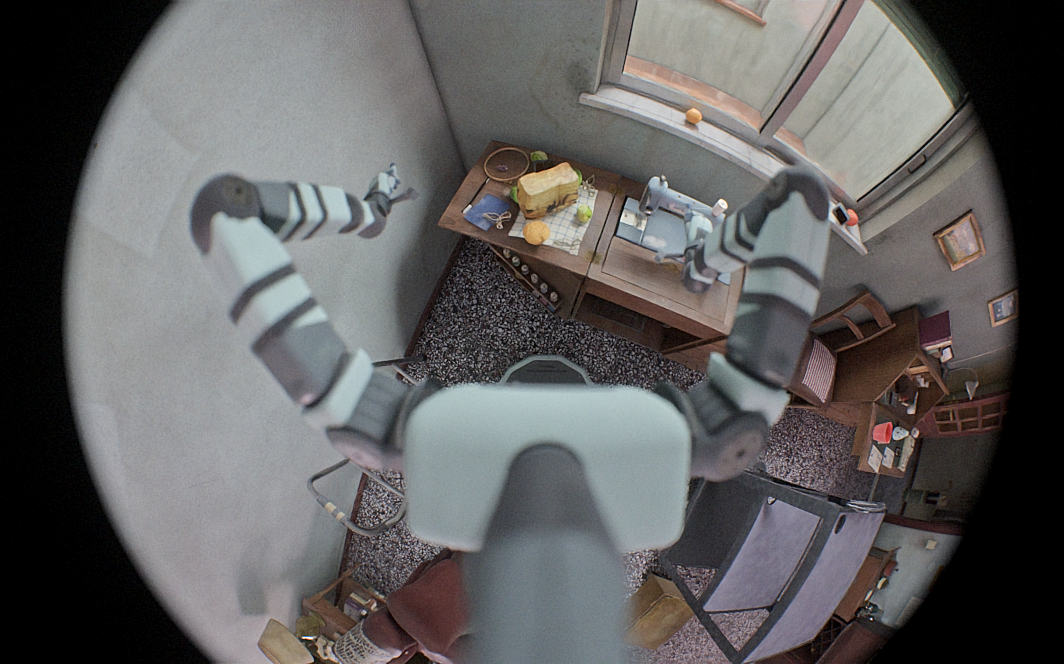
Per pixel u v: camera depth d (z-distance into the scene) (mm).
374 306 1117
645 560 1237
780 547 660
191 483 268
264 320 175
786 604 312
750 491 1147
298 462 796
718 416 243
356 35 438
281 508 675
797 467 1310
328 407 210
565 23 522
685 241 900
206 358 380
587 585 50
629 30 538
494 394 255
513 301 1656
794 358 219
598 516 102
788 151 652
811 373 1033
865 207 571
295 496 771
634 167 977
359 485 1316
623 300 1004
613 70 697
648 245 898
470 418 230
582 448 215
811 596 293
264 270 182
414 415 234
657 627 814
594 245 907
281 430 697
